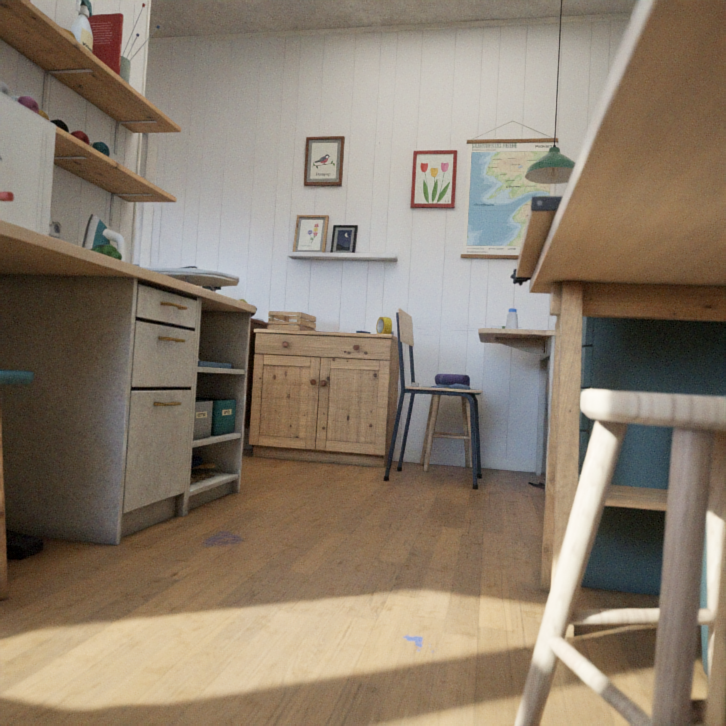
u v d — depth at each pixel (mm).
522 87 3755
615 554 1558
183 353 2014
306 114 4008
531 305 3695
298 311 3966
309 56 4019
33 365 1772
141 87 2728
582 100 3685
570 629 1252
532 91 3742
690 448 618
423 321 3813
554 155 2983
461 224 3792
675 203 785
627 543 1554
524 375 3687
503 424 3699
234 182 4083
